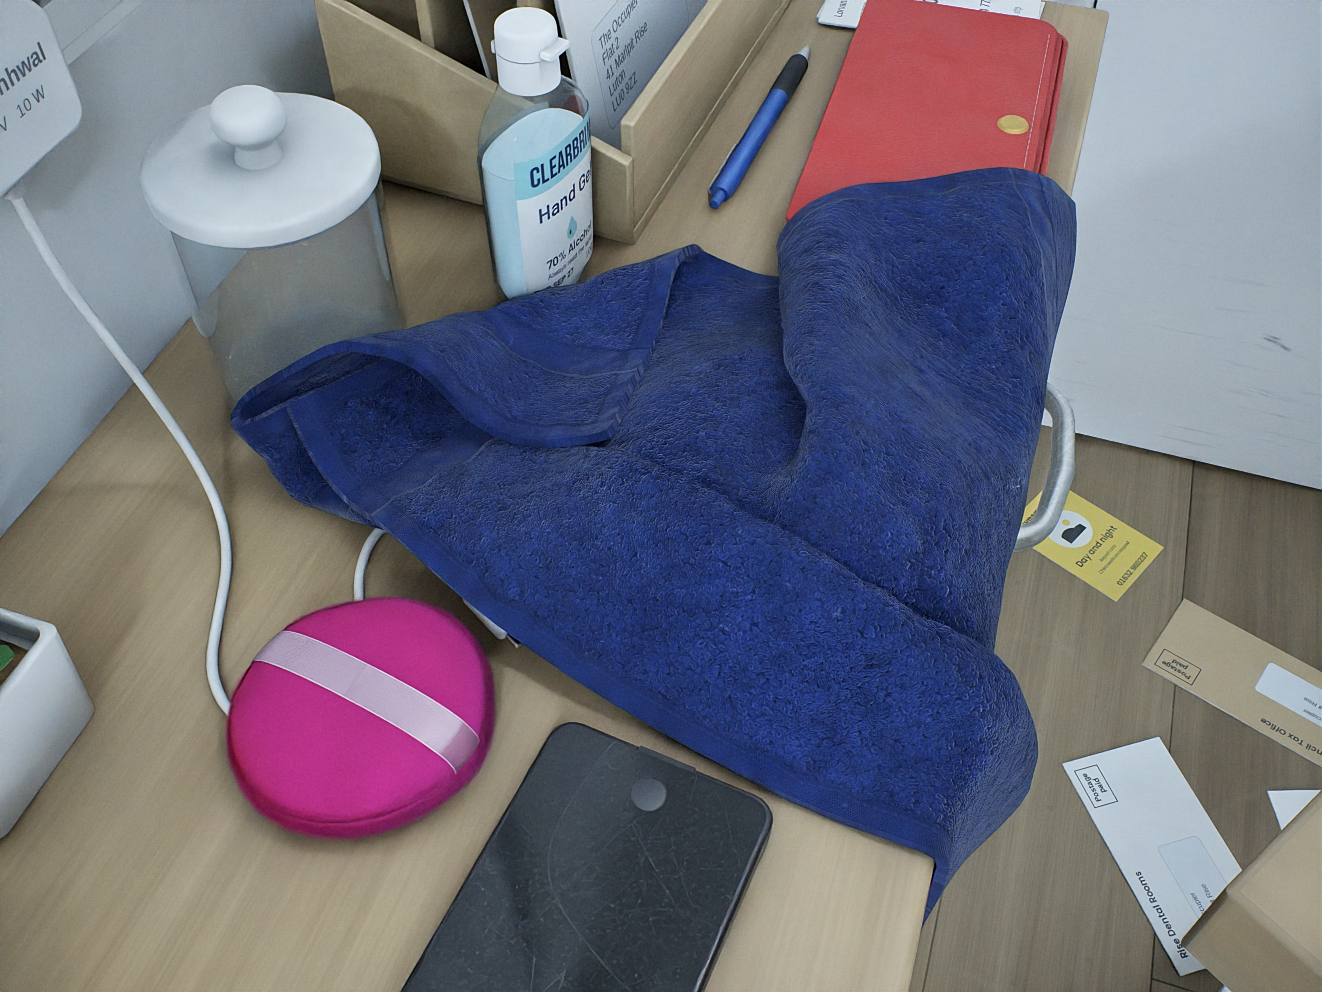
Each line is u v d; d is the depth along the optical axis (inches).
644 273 19.41
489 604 15.77
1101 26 26.11
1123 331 56.32
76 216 18.09
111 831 14.52
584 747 14.86
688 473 16.36
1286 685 52.64
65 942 13.70
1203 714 51.82
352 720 14.42
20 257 17.25
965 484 16.68
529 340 18.79
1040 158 21.74
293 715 14.49
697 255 20.49
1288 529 58.15
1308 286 51.85
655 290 19.25
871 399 16.79
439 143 21.04
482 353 17.96
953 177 20.44
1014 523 17.64
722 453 16.57
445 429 18.01
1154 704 52.10
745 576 15.21
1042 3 26.56
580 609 15.63
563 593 15.72
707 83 22.67
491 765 15.10
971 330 19.35
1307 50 45.11
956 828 14.79
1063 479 23.02
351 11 19.81
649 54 22.41
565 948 13.33
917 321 19.23
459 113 20.42
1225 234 51.32
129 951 13.64
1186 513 58.70
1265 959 8.74
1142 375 57.76
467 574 15.92
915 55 23.51
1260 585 56.08
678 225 21.77
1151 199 51.22
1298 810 49.02
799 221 20.01
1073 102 24.31
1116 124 49.36
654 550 15.57
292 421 17.00
